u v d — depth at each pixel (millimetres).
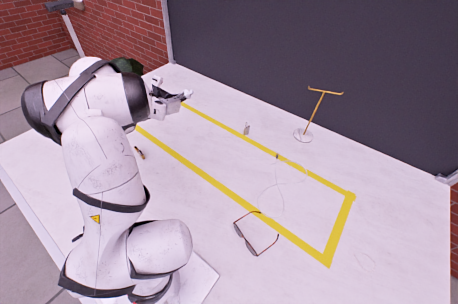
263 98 1403
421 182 992
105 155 322
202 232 815
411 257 767
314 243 794
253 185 964
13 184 948
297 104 1269
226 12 1222
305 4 957
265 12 1086
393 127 1014
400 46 836
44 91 349
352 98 1056
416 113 926
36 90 346
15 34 3195
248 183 971
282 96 1303
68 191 926
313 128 1240
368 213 881
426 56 806
